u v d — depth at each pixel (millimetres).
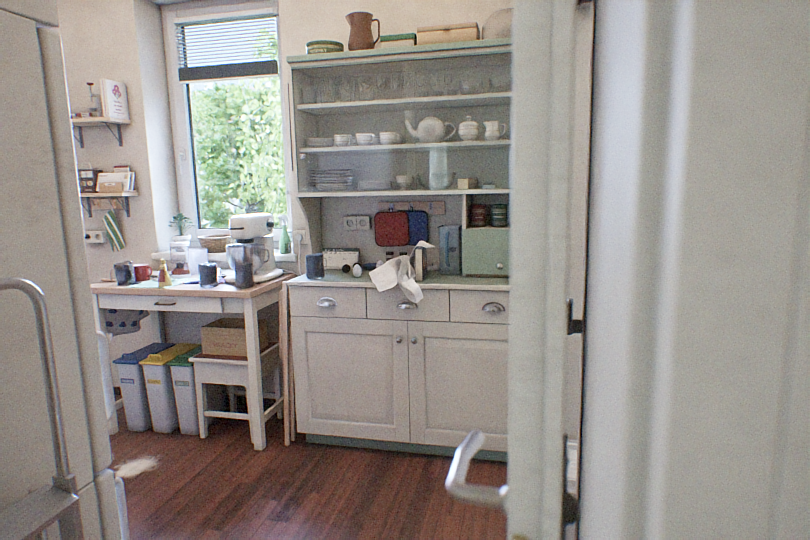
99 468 1275
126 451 2685
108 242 3265
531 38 347
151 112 3123
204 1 3117
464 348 2398
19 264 1064
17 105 1055
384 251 2843
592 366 310
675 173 174
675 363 177
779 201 162
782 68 156
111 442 2785
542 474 392
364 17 2494
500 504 457
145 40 3066
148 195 3146
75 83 3137
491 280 2418
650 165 192
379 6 2660
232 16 3035
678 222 170
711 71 161
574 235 2126
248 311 2550
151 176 3131
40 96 1104
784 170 160
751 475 177
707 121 163
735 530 181
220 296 2538
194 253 3120
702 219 168
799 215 161
